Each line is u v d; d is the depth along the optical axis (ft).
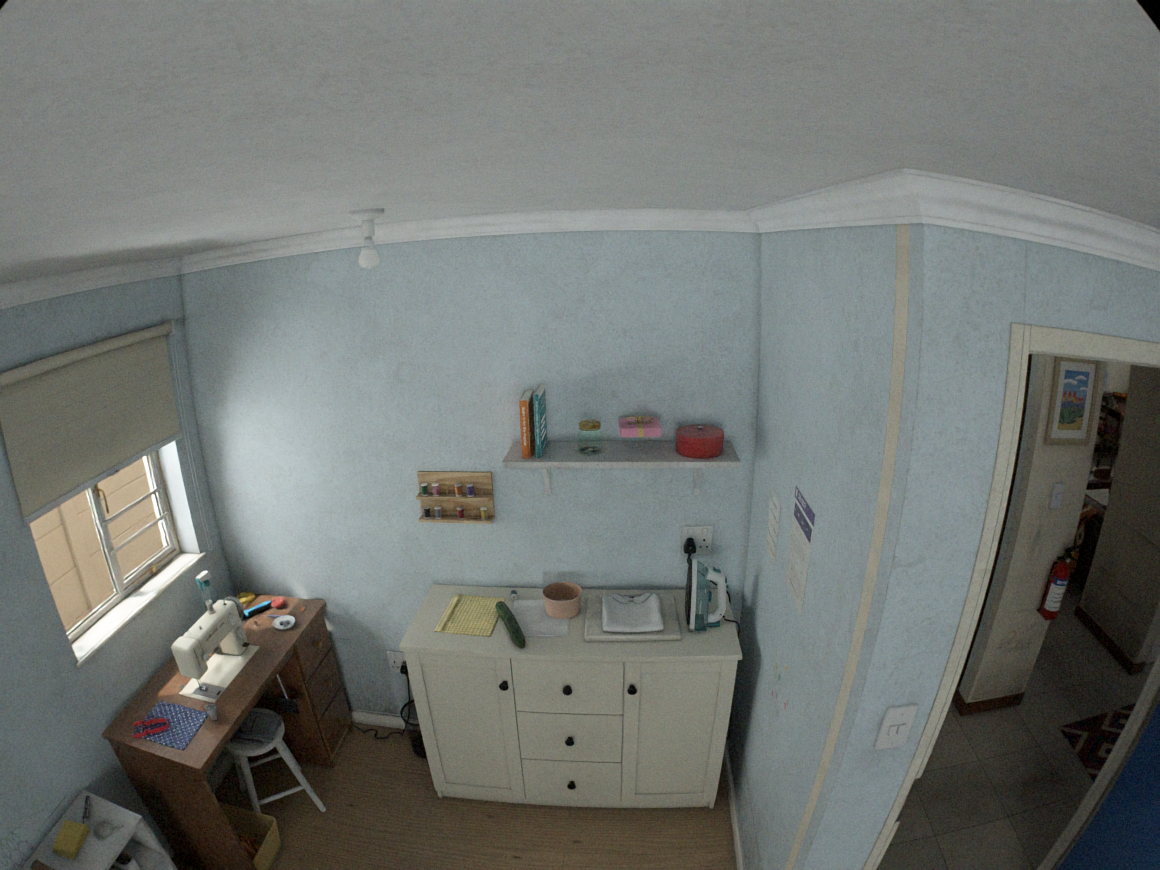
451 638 7.274
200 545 8.186
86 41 0.610
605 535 8.146
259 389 7.936
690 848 7.065
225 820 5.529
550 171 3.366
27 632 4.610
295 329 7.640
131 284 6.472
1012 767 7.228
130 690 6.228
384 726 9.517
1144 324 2.704
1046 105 1.047
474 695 7.311
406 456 8.043
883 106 1.453
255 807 6.915
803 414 5.387
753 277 7.008
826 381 4.680
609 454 7.255
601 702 7.151
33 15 0.449
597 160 2.966
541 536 8.224
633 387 7.532
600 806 7.894
